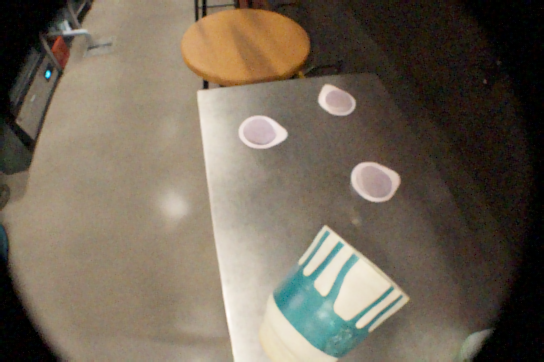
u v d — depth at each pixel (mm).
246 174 284
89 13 1883
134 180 1095
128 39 1645
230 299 220
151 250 948
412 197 278
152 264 923
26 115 1091
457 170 587
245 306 217
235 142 306
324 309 146
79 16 1868
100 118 1269
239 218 258
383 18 732
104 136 1210
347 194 277
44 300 818
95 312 822
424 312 218
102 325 803
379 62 810
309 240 249
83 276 881
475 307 218
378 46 794
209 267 929
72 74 1453
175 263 930
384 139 319
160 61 1516
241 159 294
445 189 286
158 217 1016
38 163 1117
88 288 861
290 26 589
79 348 753
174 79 1432
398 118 339
